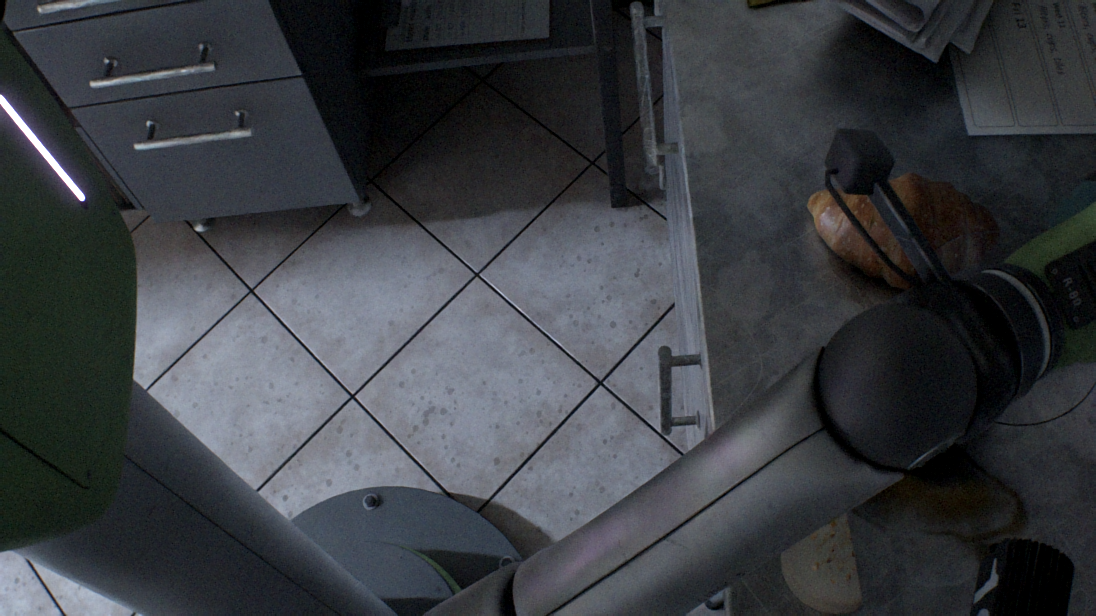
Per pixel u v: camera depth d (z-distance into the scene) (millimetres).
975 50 808
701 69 829
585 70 1997
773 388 470
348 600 1129
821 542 619
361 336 1781
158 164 1643
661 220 1822
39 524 485
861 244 705
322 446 1694
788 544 469
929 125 781
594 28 1438
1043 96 781
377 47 1786
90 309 543
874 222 698
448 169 1923
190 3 1333
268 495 1664
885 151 468
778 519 455
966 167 761
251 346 1796
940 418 421
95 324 547
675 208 1332
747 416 471
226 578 835
